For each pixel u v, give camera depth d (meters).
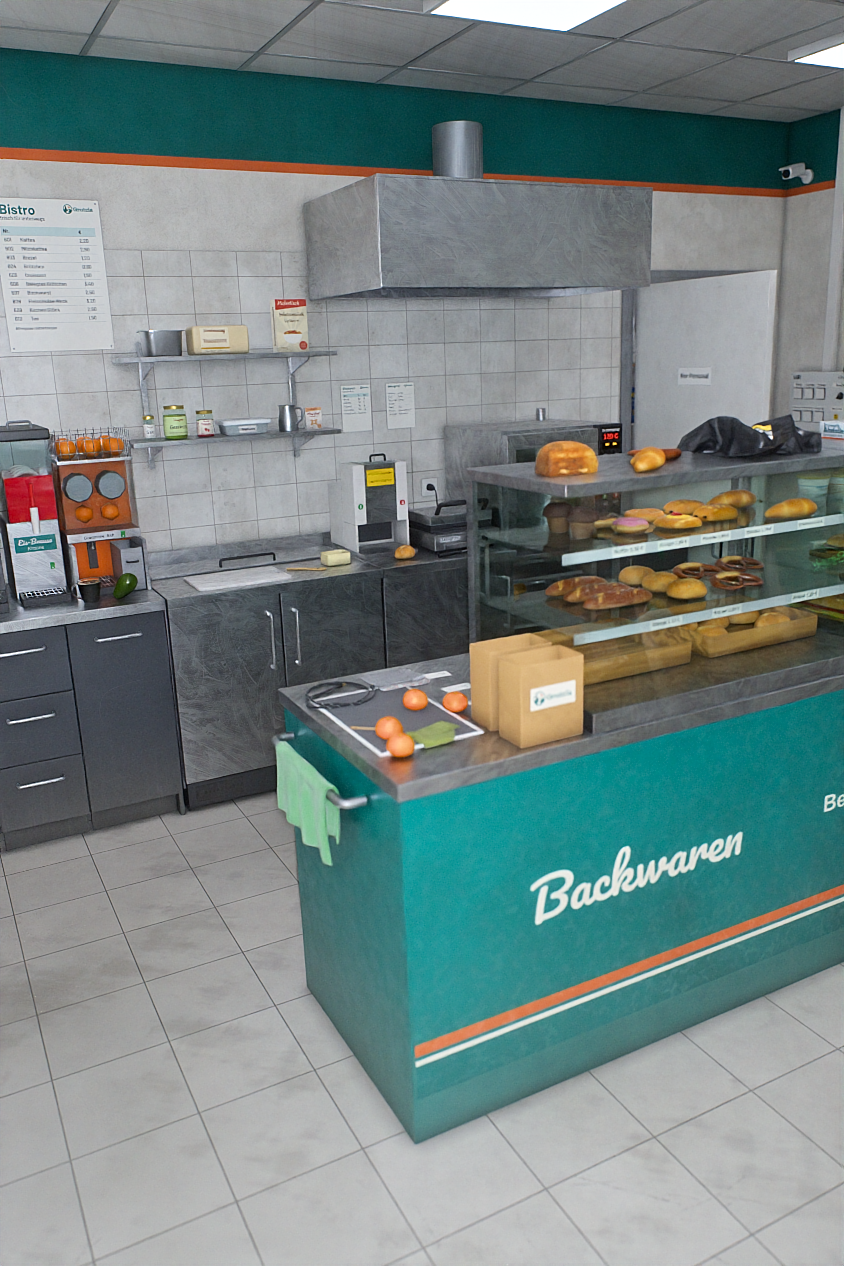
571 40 3.835
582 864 2.321
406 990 2.177
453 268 3.875
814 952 2.813
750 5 3.512
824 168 5.270
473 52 3.943
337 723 2.391
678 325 4.951
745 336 4.578
